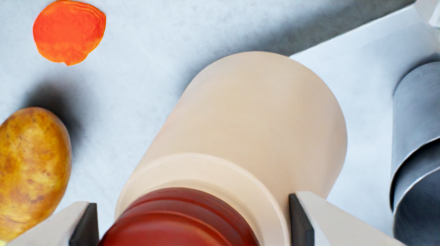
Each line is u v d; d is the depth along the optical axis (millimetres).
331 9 402
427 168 322
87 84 446
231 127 197
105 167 478
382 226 477
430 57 410
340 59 417
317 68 421
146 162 189
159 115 452
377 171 455
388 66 416
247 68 238
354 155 450
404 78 412
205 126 197
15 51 439
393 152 368
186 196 169
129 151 469
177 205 164
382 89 424
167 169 184
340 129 245
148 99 447
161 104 447
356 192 465
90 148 471
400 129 371
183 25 418
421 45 406
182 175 182
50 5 417
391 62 414
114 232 165
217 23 415
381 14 400
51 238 151
